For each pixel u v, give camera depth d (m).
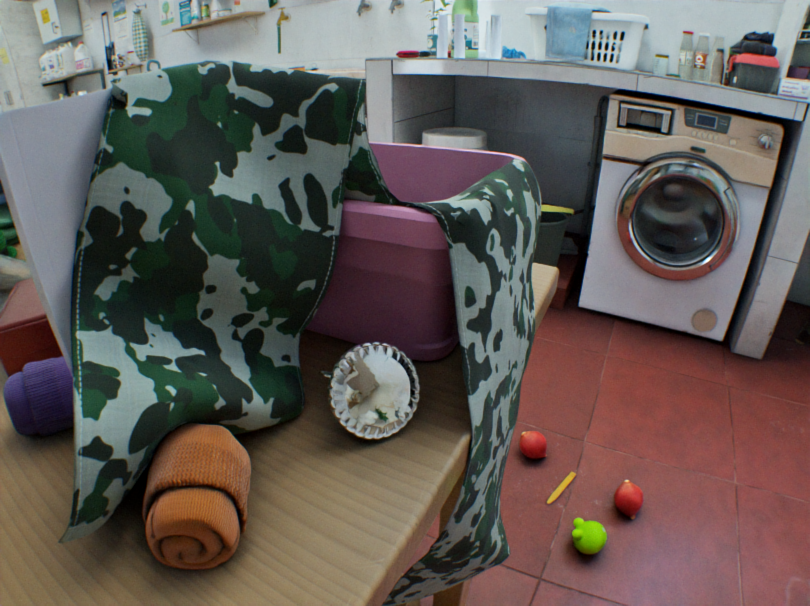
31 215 0.165
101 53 3.612
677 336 1.620
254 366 0.248
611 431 1.223
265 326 0.256
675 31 1.617
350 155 0.244
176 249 0.206
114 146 0.176
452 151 0.378
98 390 0.167
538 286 0.395
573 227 2.270
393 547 0.188
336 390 0.235
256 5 2.621
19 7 3.483
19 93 3.733
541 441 1.124
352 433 0.236
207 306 0.234
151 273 0.209
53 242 0.177
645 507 0.986
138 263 0.202
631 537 0.918
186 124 0.204
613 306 1.718
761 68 1.272
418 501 0.209
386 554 0.184
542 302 0.375
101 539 0.178
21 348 0.272
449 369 0.298
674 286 1.560
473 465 0.264
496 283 0.257
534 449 1.118
